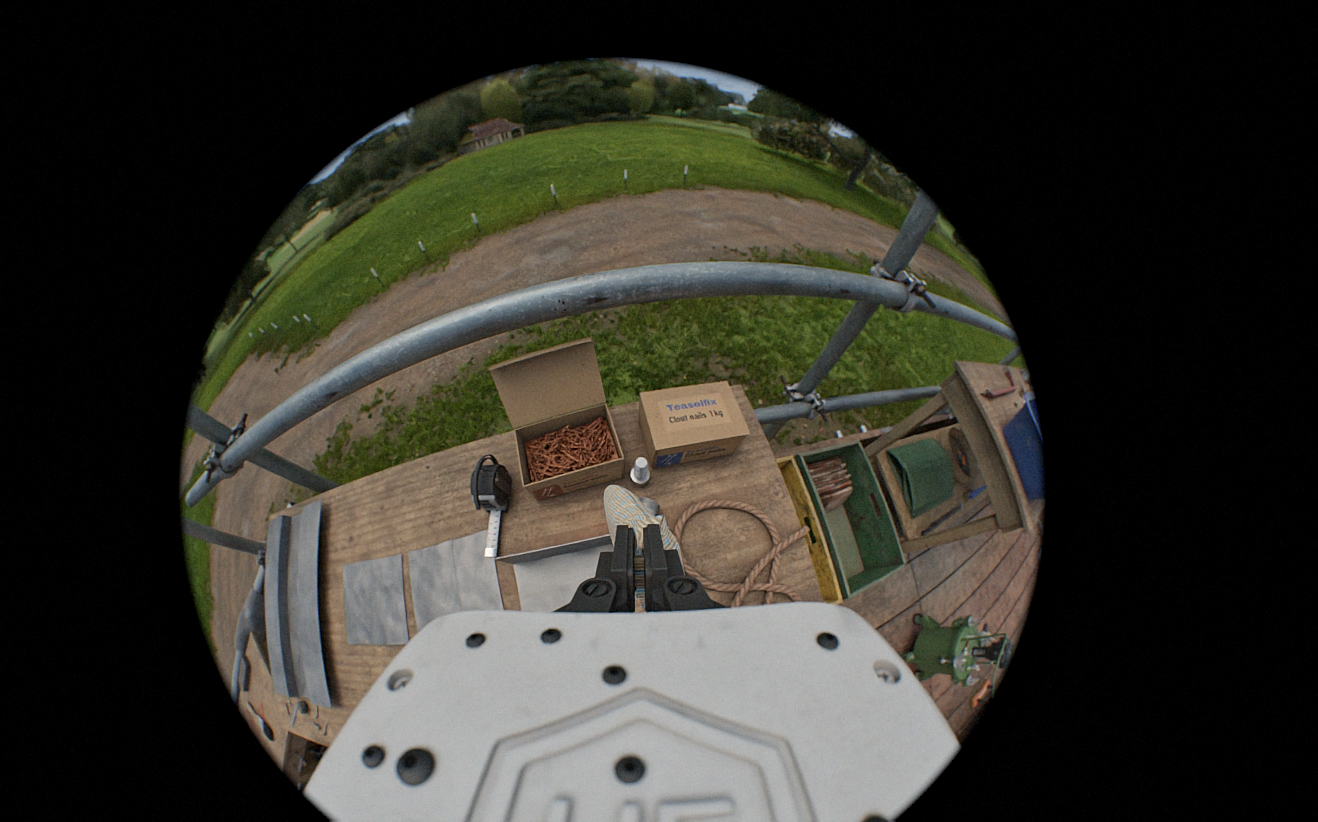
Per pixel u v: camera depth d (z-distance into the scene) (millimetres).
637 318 4940
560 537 445
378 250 8305
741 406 505
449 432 4385
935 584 1026
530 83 17903
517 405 405
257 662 439
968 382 470
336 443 4520
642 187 7877
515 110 22594
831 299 5165
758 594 399
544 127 23945
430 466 500
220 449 272
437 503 474
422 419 4517
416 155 19045
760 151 15163
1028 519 314
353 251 9260
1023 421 307
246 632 489
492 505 425
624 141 13905
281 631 371
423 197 11382
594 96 20845
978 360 4772
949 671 629
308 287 8775
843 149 10025
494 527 446
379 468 4240
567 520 453
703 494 455
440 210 9077
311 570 412
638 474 426
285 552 446
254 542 550
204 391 9352
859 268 5960
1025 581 848
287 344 6667
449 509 469
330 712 339
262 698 396
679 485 462
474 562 435
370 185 16478
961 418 546
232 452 275
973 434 509
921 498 936
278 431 296
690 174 8763
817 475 1097
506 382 379
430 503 475
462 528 457
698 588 81
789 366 4500
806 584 397
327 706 321
